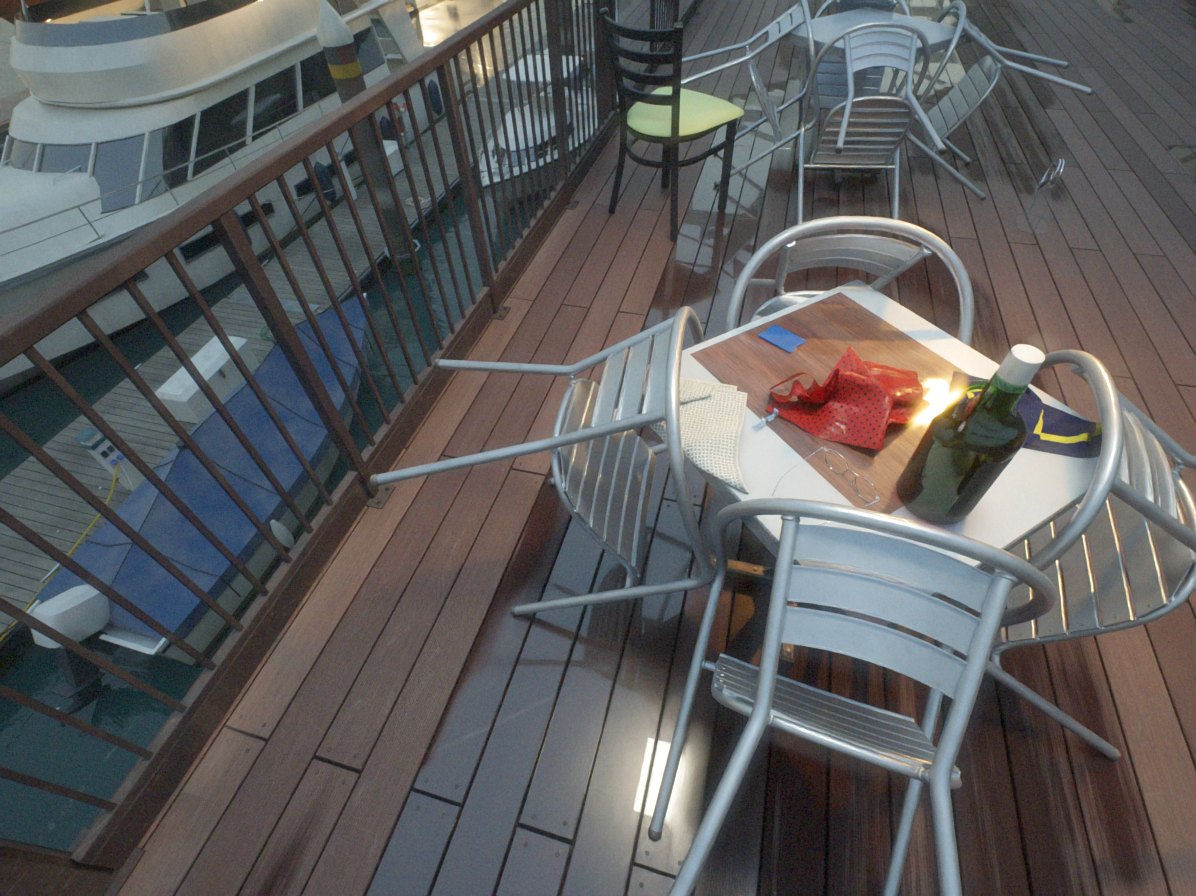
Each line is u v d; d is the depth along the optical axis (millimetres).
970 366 1243
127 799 1279
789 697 1130
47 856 1157
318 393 1631
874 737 1005
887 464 1072
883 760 847
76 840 1346
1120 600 1146
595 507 1406
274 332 1475
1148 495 1014
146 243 1101
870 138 2909
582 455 1410
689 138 2794
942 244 1278
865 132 2873
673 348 1148
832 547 891
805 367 1261
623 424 1158
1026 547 1400
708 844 809
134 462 1170
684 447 1112
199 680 1443
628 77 2667
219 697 1497
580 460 1396
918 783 1193
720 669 1174
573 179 3433
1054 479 1035
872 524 843
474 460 1299
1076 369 1150
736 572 1694
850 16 3183
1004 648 1308
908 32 2933
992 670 1299
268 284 1397
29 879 1121
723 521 1046
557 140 3122
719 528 1091
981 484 892
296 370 1568
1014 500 1008
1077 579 1250
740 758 850
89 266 1044
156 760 1334
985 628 825
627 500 1545
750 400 1200
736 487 1043
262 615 1579
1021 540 986
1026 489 1022
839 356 1281
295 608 1721
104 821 1245
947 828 781
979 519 985
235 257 1317
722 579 1348
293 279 1487
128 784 1292
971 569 844
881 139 2904
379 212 1769
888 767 845
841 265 1491
